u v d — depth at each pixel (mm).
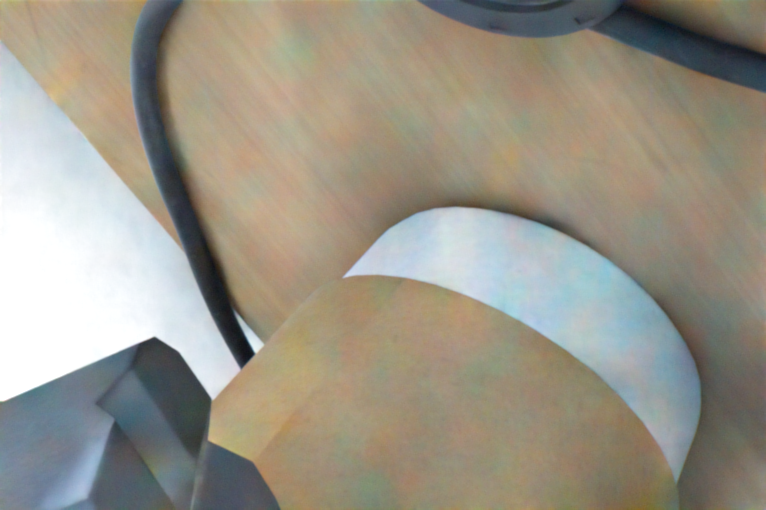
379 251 205
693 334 199
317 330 193
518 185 198
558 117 185
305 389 184
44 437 86
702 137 175
